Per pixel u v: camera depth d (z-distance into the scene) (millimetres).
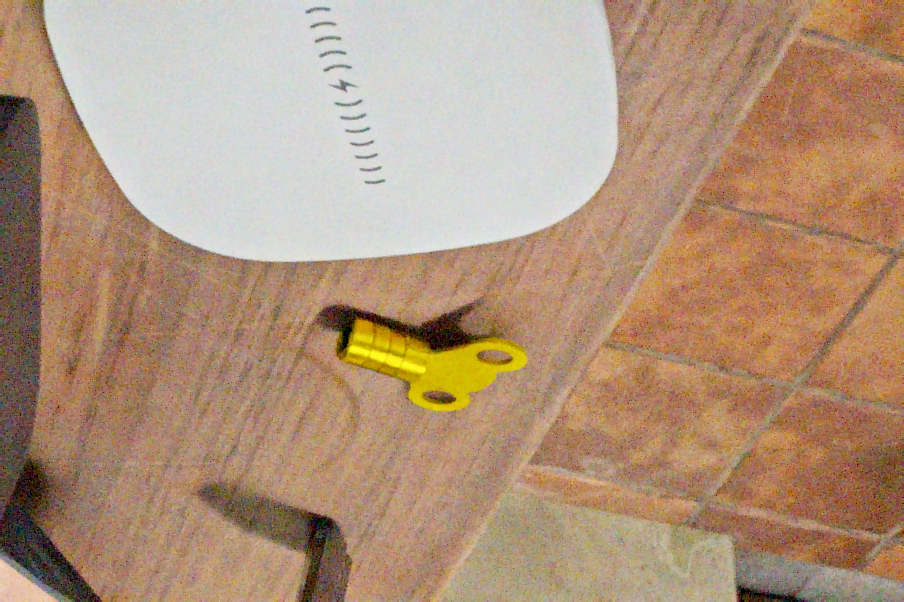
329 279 428
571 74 363
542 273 420
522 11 351
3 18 373
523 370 449
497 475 484
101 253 428
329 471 489
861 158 1522
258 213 404
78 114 393
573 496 1952
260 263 426
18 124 104
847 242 1609
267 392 465
